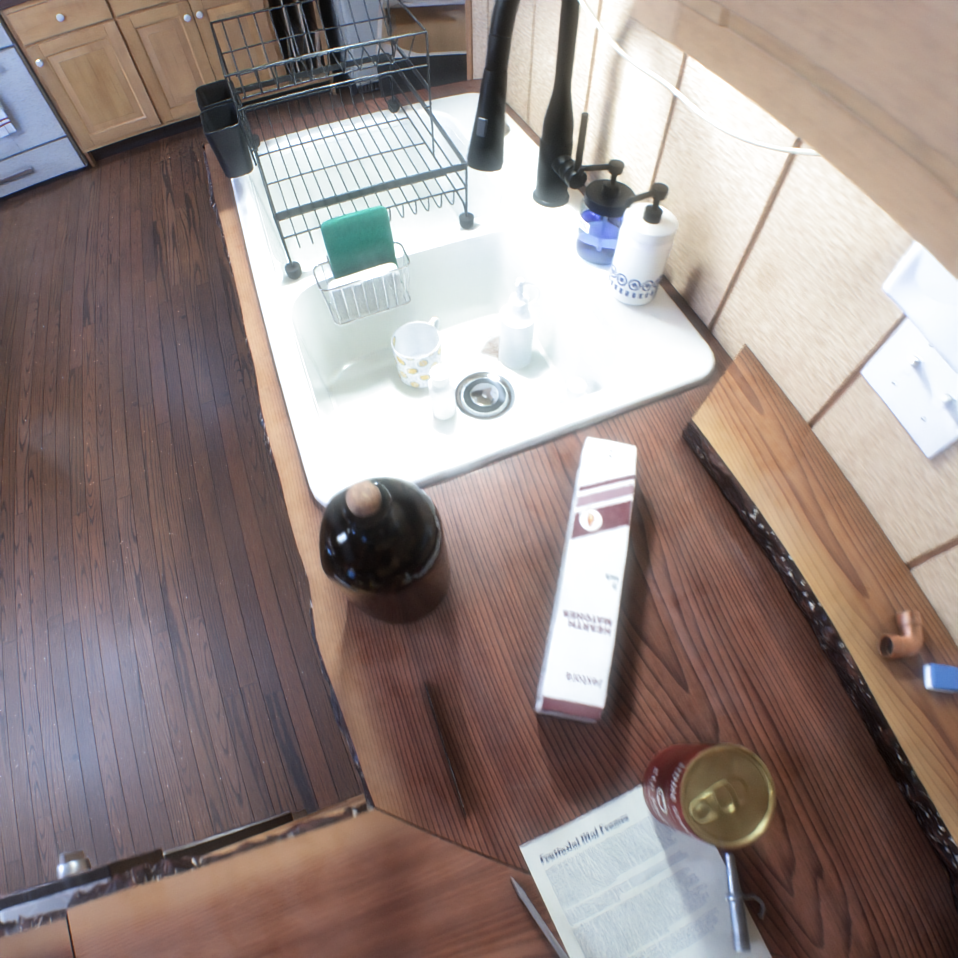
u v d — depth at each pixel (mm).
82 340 1962
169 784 1257
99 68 2168
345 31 2460
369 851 454
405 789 481
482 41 1023
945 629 504
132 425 1771
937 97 120
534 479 633
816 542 554
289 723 1344
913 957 392
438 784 483
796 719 505
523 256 891
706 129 590
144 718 1333
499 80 523
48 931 402
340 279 767
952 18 107
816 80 157
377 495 390
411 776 486
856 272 483
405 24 1664
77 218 2349
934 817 423
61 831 1183
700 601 566
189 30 2210
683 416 675
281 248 1064
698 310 753
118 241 2246
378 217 735
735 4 166
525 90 951
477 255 884
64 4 1885
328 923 423
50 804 1212
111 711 1337
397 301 824
